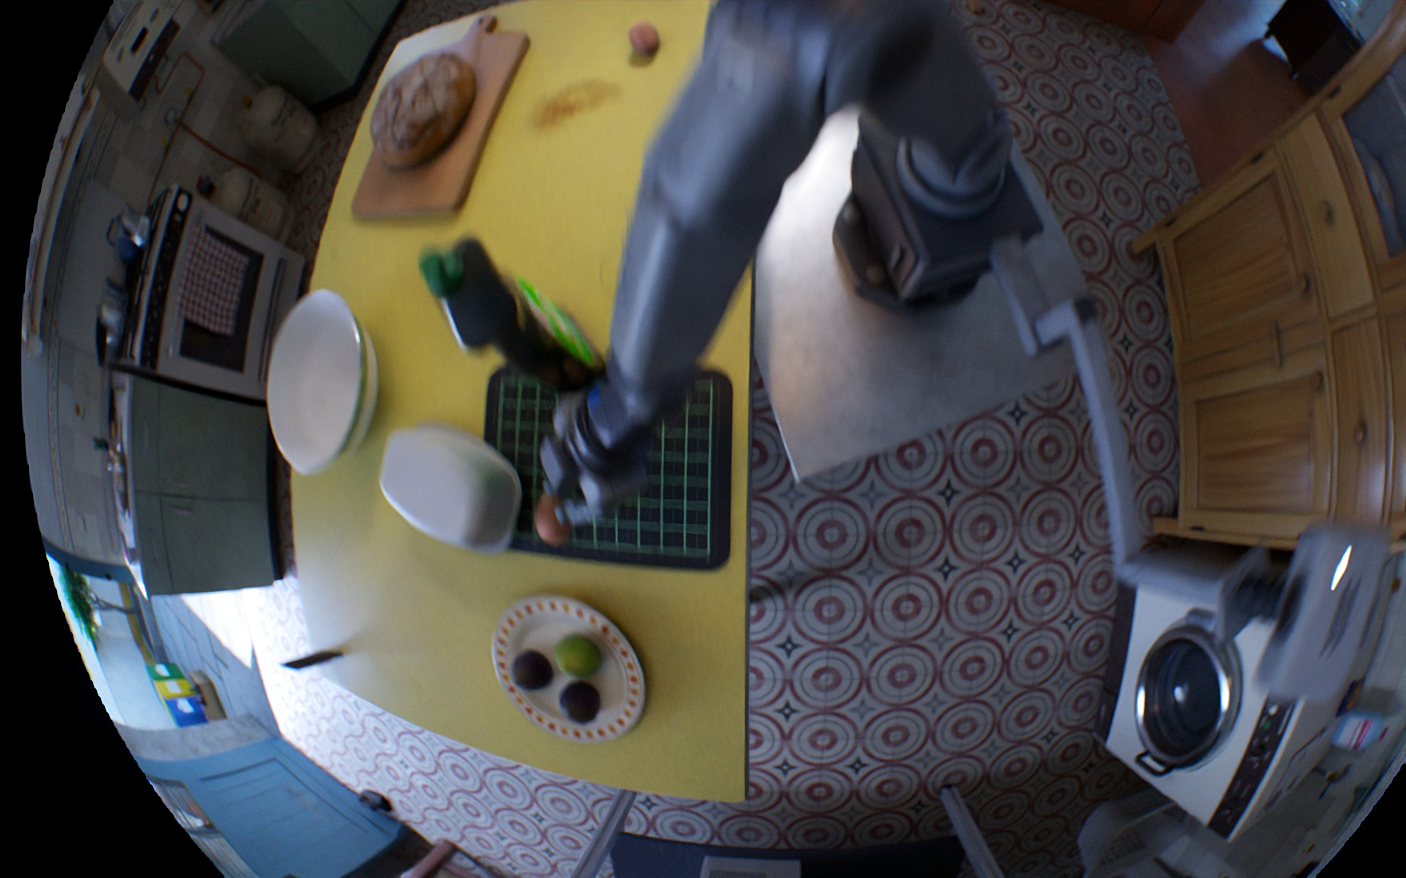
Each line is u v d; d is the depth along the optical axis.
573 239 0.599
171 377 0.735
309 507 0.547
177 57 0.512
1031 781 1.075
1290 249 0.667
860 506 1.265
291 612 1.219
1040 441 1.275
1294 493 0.643
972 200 0.515
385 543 0.537
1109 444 0.405
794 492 1.277
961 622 1.198
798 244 0.766
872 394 0.724
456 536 0.458
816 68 0.143
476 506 0.466
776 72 0.148
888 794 1.102
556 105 0.640
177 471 0.734
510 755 0.482
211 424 0.946
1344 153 0.420
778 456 1.294
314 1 1.056
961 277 0.633
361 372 0.485
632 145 0.620
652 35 0.618
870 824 1.080
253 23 0.836
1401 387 0.325
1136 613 1.041
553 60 0.658
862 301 0.748
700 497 0.538
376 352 0.585
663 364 0.290
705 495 0.539
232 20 0.792
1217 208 0.917
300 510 0.547
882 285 0.704
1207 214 0.963
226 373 1.006
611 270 0.590
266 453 1.278
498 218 0.610
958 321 0.738
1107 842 0.786
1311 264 0.602
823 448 0.713
